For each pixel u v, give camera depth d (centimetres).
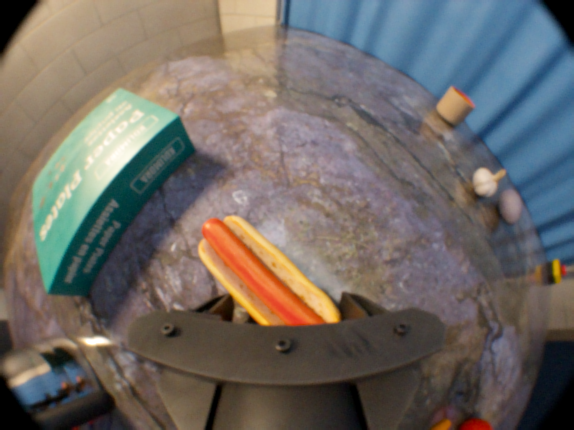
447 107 26.3
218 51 31.4
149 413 6.6
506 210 17.7
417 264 15.4
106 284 11.2
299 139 19.8
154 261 13.1
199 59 29.2
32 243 9.2
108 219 11.0
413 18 21.8
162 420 6.6
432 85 34.2
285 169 17.9
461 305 13.7
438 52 25.3
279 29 44.5
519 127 18.4
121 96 14.7
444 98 26.3
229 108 21.3
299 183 17.5
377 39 35.4
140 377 8.4
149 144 11.9
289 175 17.7
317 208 16.6
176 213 15.1
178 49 34.2
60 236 7.2
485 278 15.2
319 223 16.1
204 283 13.1
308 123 21.1
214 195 16.2
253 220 15.6
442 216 18.0
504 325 12.0
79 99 37.6
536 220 22.4
